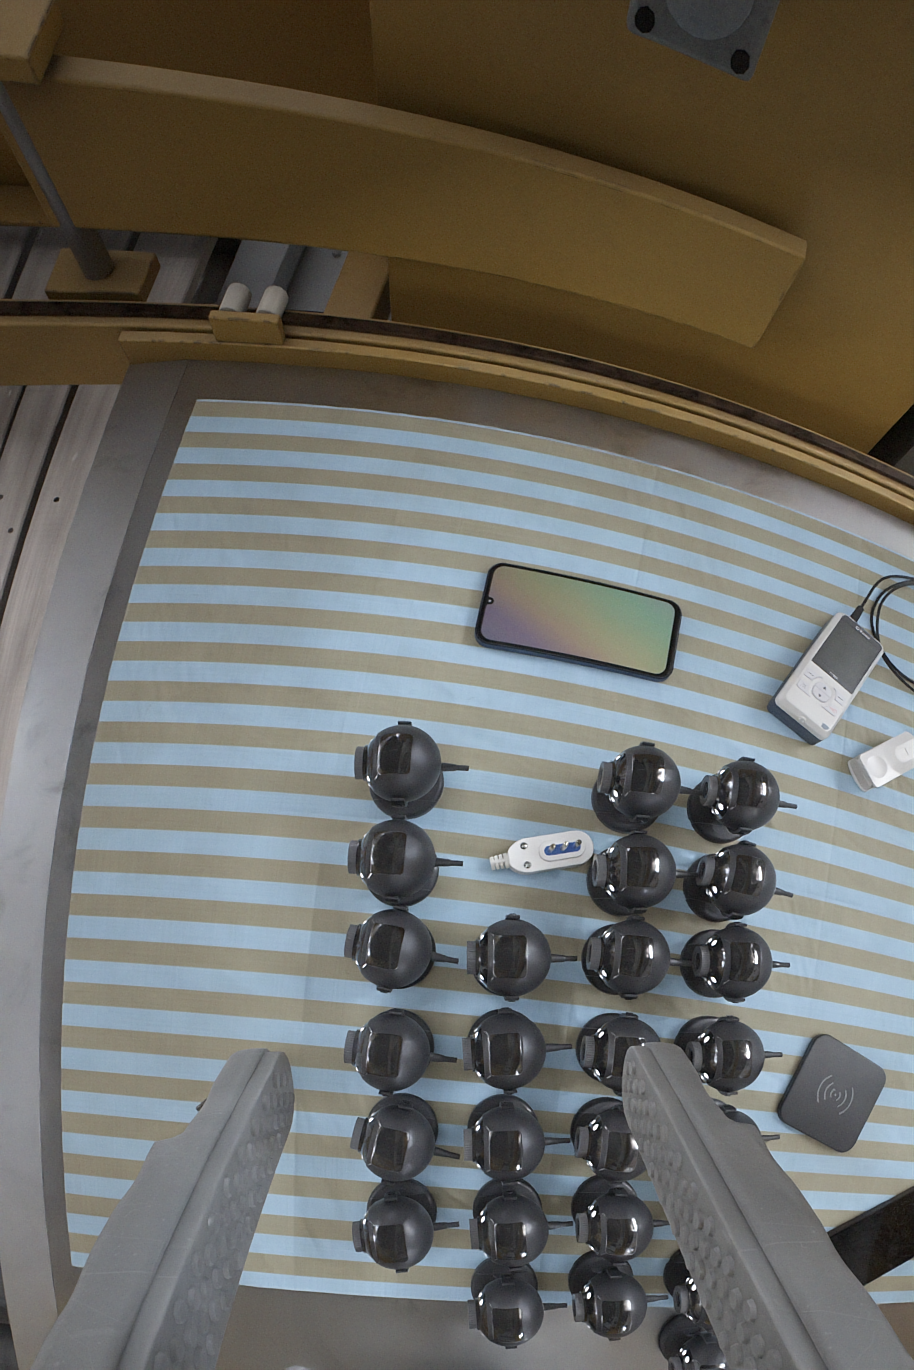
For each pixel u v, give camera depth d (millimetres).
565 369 386
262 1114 109
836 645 492
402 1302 546
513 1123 467
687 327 393
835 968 584
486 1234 480
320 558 402
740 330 358
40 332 263
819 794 547
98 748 391
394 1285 540
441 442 398
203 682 403
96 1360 57
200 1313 75
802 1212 95
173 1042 456
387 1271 537
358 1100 504
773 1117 597
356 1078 500
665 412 417
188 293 372
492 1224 478
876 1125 627
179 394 326
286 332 320
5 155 228
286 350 328
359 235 268
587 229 273
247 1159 100
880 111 188
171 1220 77
